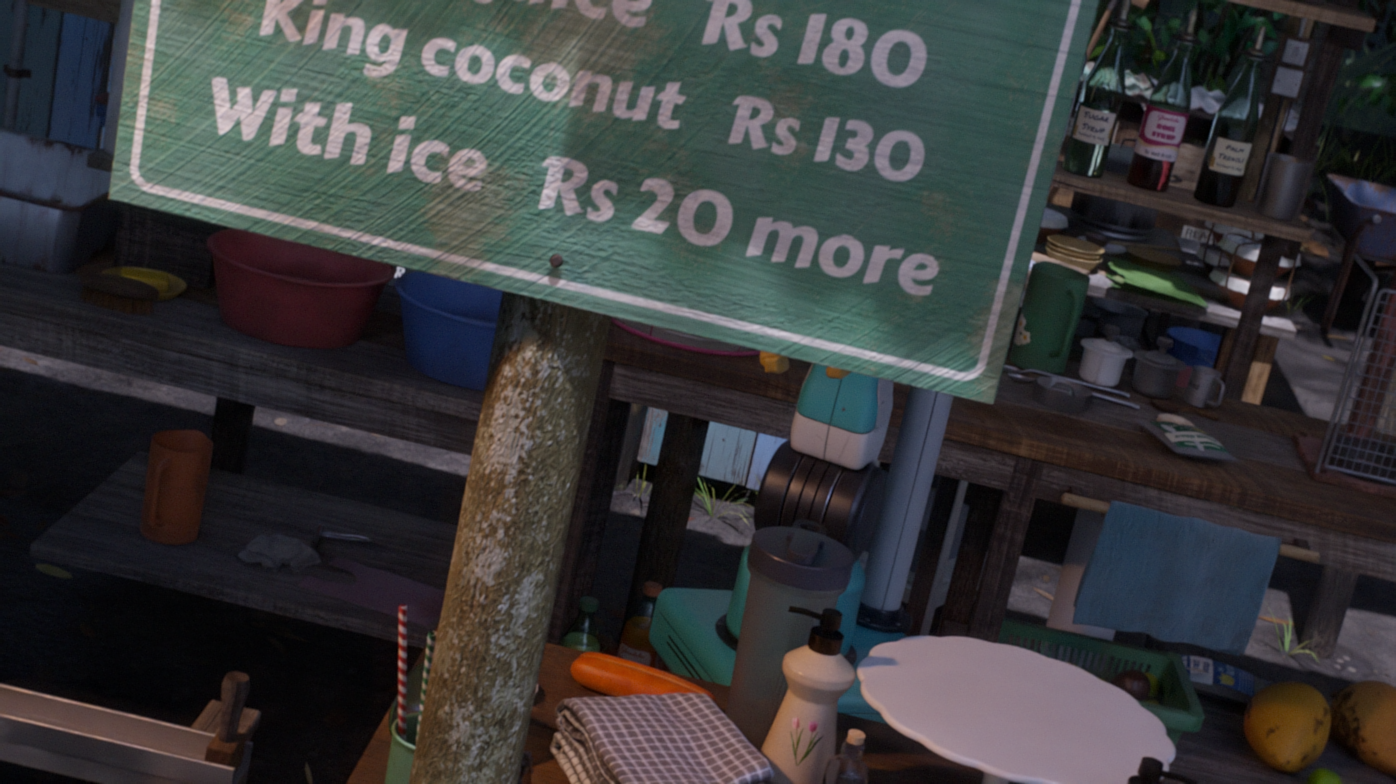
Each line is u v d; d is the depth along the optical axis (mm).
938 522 4160
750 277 1501
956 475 3552
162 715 3866
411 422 3619
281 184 1516
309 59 1490
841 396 2442
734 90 1467
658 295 1511
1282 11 3680
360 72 1489
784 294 1502
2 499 4599
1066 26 1434
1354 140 11082
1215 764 3782
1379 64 12149
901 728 1945
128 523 3932
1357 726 3894
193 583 3757
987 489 4069
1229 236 5347
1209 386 3913
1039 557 5609
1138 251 5612
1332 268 9876
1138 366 3918
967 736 1953
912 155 1467
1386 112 11273
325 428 5404
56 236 3732
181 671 4037
